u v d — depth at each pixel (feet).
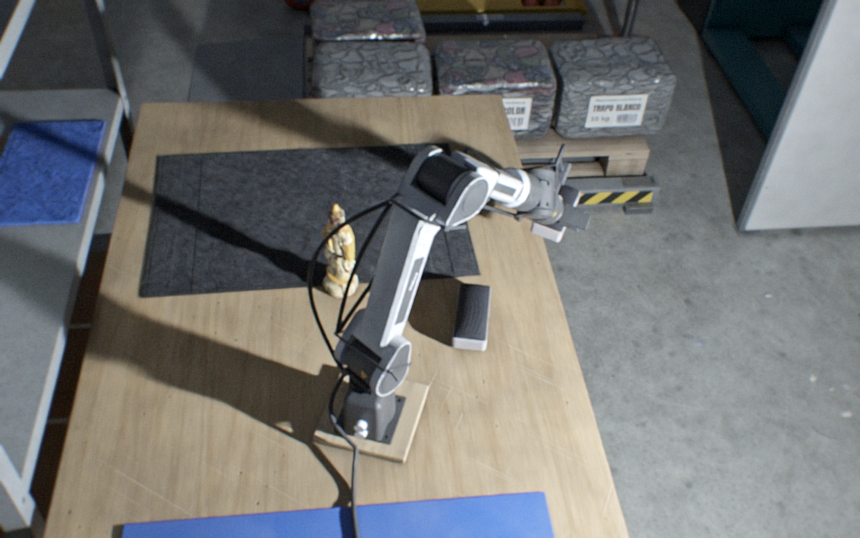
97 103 5.859
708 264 9.513
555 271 9.328
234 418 4.285
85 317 5.944
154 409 4.301
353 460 4.068
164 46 12.166
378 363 3.892
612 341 8.658
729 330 8.835
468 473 4.123
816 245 9.815
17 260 4.781
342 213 4.480
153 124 5.965
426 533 3.877
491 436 4.278
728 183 10.544
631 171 10.140
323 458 4.146
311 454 4.159
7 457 3.658
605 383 8.278
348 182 5.607
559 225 4.831
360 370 3.937
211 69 11.743
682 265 9.484
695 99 11.820
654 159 10.820
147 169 5.619
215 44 12.196
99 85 11.418
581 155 9.876
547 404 4.431
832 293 9.280
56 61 11.775
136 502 3.938
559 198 4.615
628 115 9.786
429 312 4.844
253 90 11.340
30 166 5.337
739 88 11.723
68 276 4.713
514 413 4.382
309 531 3.858
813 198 9.560
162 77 11.617
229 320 4.736
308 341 4.656
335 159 5.770
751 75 11.799
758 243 9.795
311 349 4.617
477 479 4.102
